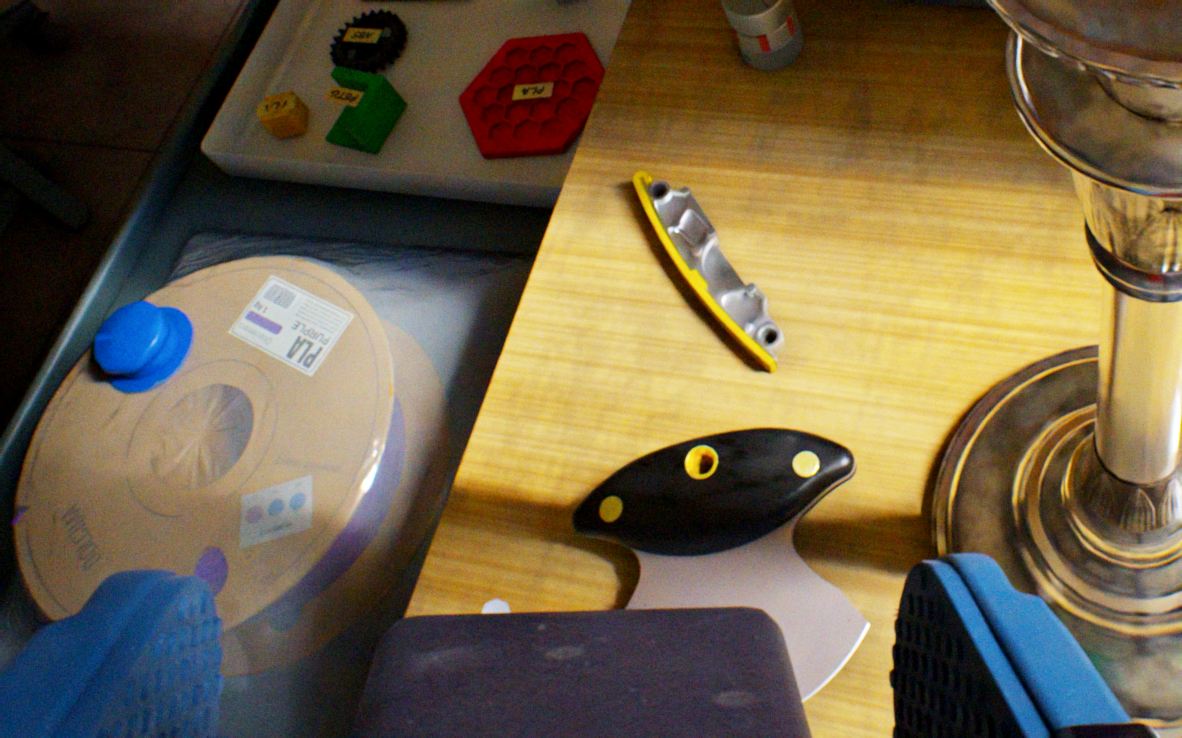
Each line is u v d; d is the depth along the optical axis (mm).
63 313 1749
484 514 467
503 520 464
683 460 439
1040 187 493
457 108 756
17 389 1692
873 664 408
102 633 134
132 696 128
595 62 743
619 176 541
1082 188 210
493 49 776
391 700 82
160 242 752
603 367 490
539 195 686
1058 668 140
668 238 507
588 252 522
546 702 83
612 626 92
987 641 146
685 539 425
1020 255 478
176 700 143
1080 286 466
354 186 735
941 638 156
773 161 527
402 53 792
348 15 822
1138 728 128
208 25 2019
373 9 820
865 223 501
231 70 810
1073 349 444
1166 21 148
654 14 589
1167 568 367
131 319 610
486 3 800
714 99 553
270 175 750
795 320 484
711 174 531
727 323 478
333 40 812
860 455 448
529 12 787
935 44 543
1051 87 190
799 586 415
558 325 506
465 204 717
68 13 2113
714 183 528
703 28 577
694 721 82
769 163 527
